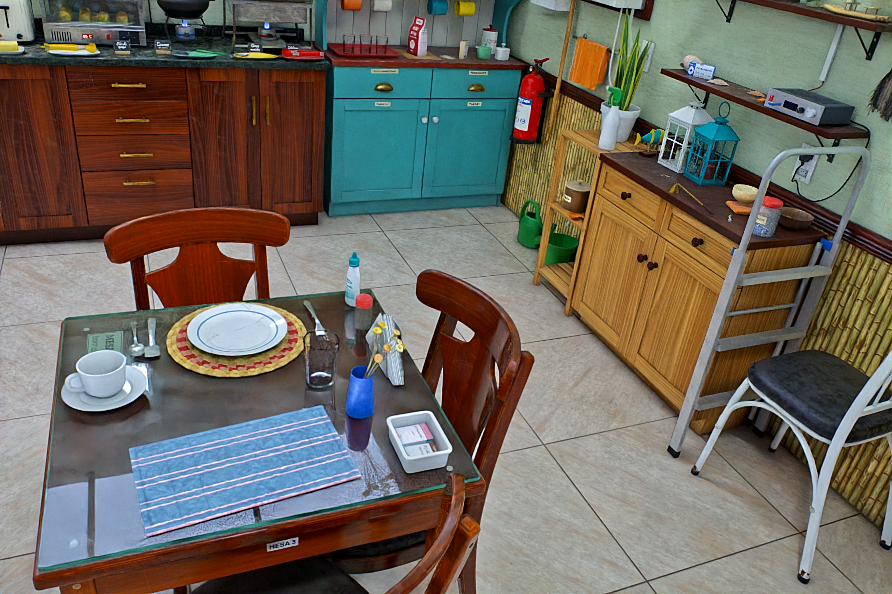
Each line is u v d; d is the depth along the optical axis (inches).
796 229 91.76
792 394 82.29
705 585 80.69
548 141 151.33
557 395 109.18
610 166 111.65
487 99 157.99
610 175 113.59
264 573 53.07
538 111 151.20
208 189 138.64
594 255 119.88
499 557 81.07
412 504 46.05
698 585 80.59
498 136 164.00
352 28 154.77
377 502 45.24
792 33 95.70
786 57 96.95
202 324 58.75
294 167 143.17
